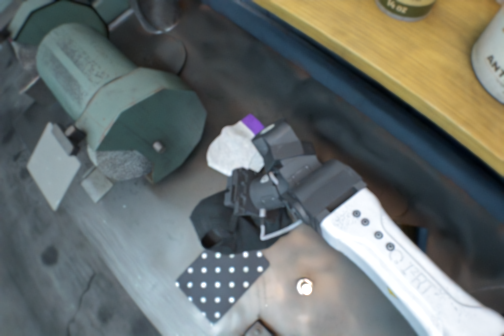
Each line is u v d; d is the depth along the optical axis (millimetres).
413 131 563
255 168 625
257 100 686
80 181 657
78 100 445
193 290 561
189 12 796
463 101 246
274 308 541
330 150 632
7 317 1415
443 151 537
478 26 271
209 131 670
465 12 278
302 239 577
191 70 729
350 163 619
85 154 679
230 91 699
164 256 588
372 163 615
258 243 557
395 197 588
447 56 262
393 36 273
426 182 592
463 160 512
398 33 274
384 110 584
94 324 1385
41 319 1405
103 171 454
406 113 548
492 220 555
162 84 416
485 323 199
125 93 391
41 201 1626
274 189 399
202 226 521
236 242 546
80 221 626
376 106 594
